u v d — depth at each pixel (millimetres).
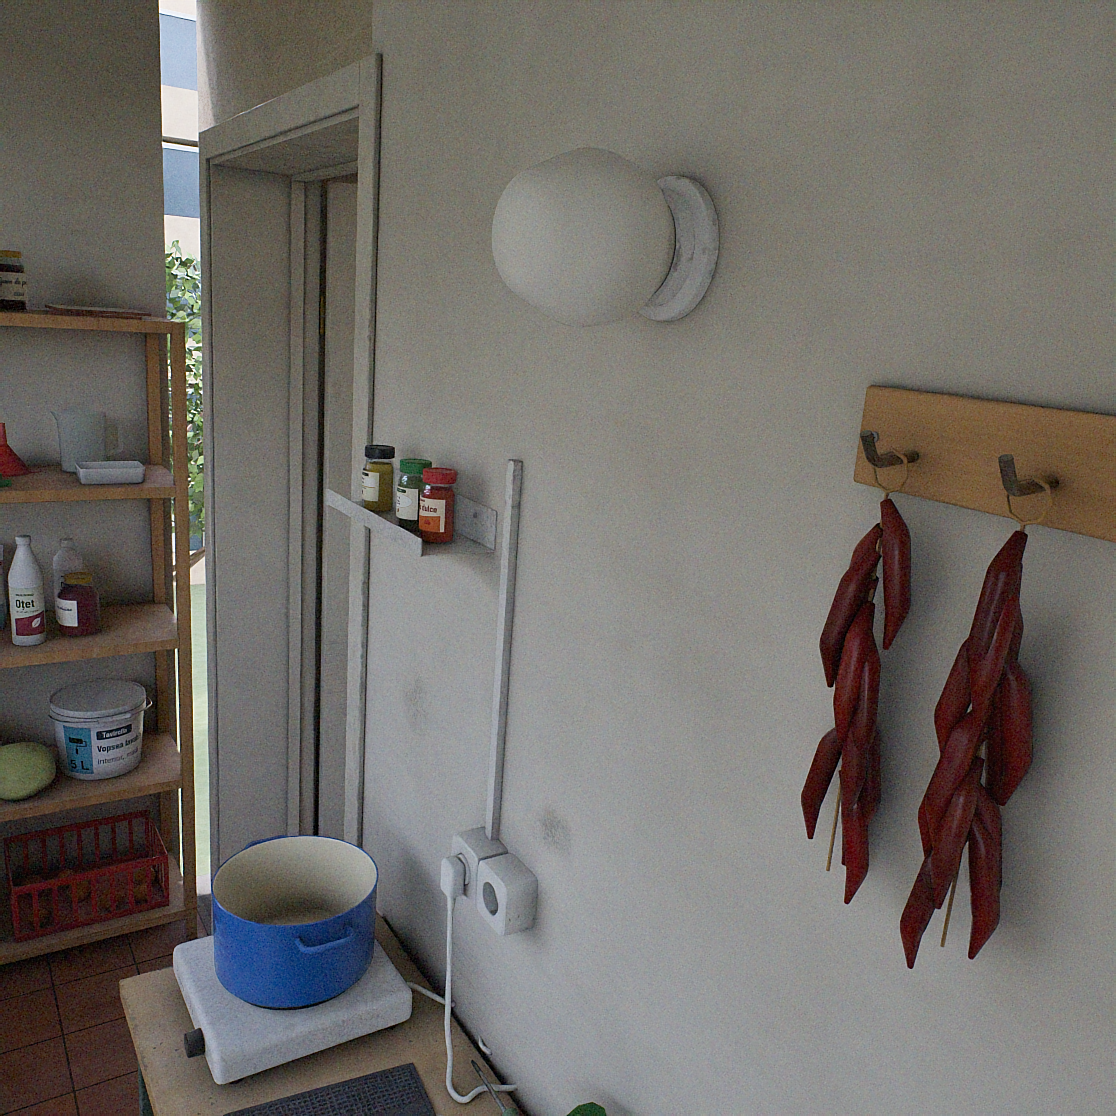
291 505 2451
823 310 740
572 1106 1140
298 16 2000
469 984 1353
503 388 1155
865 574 667
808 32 733
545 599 1110
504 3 1091
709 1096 924
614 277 781
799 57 742
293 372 2373
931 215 656
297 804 2665
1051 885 618
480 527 1225
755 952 856
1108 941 590
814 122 734
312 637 2582
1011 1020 649
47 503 2628
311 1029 1260
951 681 607
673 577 914
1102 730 584
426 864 1448
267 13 2163
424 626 1393
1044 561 607
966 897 671
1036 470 592
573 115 995
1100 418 558
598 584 1018
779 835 820
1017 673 591
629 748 993
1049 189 587
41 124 2414
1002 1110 660
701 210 826
